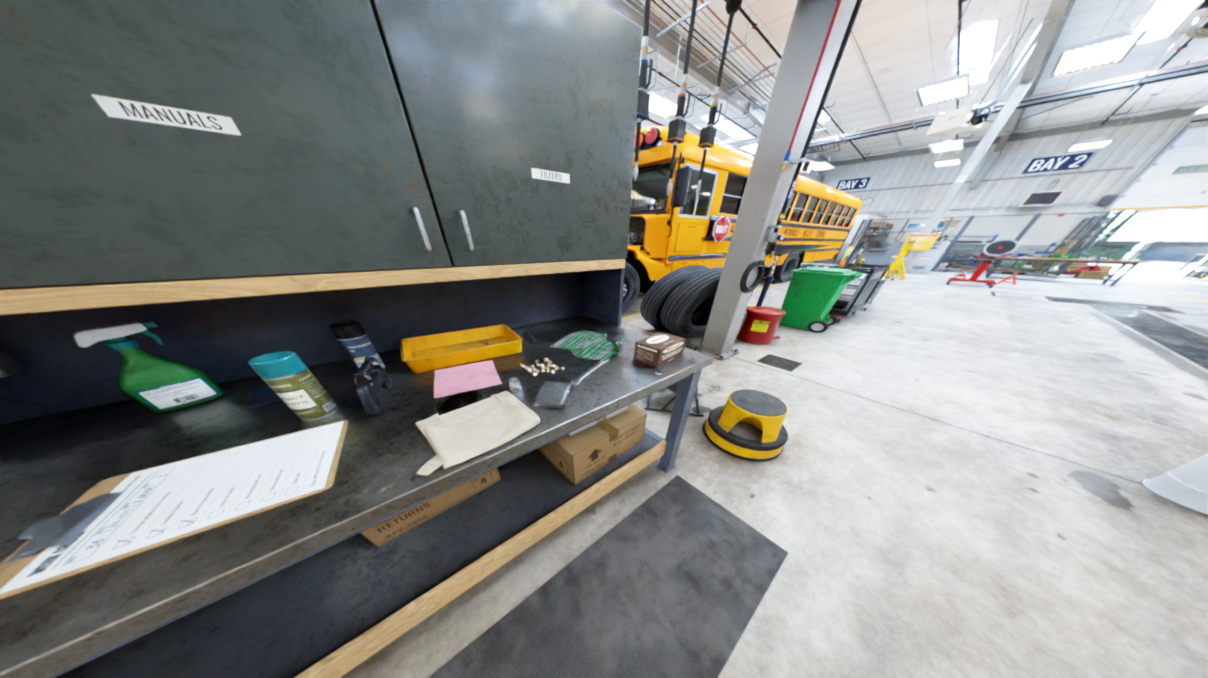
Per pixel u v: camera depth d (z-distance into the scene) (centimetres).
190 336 69.0
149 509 40.6
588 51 67.8
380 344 95.5
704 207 417.2
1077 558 98.3
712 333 258.9
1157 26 573.3
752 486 125.9
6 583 31.9
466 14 52.8
